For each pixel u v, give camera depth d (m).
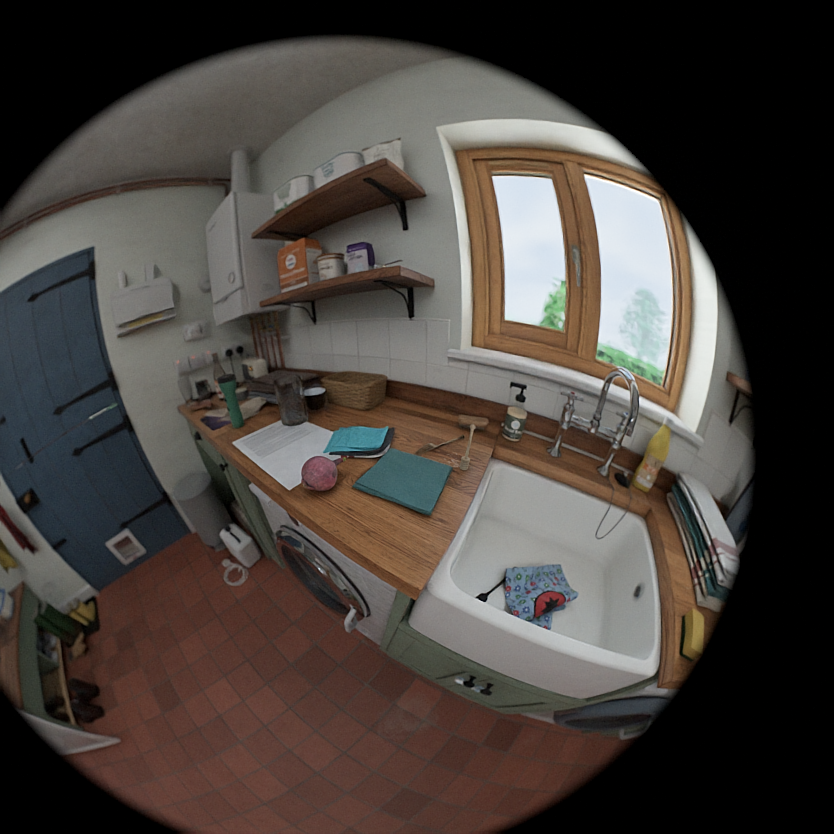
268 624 0.932
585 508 0.373
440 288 0.575
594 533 0.358
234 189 0.617
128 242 0.549
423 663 0.508
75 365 0.619
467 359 0.613
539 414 0.533
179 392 1.170
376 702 0.576
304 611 1.000
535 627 0.193
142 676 0.515
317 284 0.609
